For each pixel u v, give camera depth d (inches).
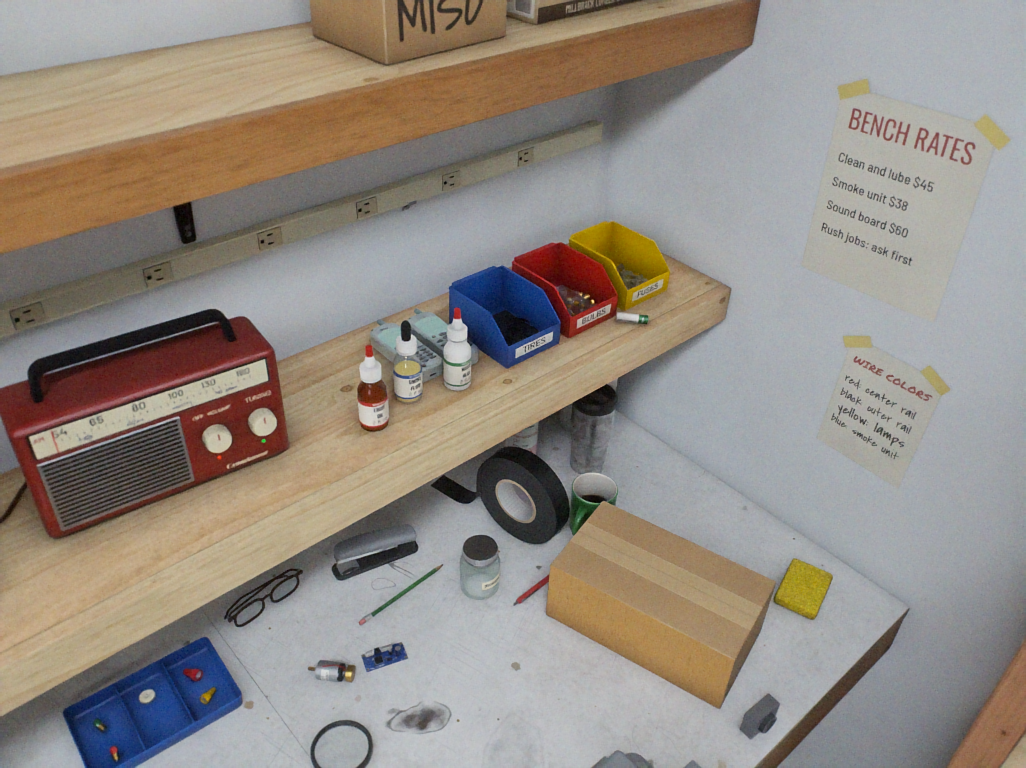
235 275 46.40
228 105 32.99
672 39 45.56
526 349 50.48
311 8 39.51
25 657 34.04
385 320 53.75
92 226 29.92
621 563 53.09
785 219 53.39
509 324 53.12
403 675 51.76
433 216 53.87
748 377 60.42
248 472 42.60
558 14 43.84
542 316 52.52
